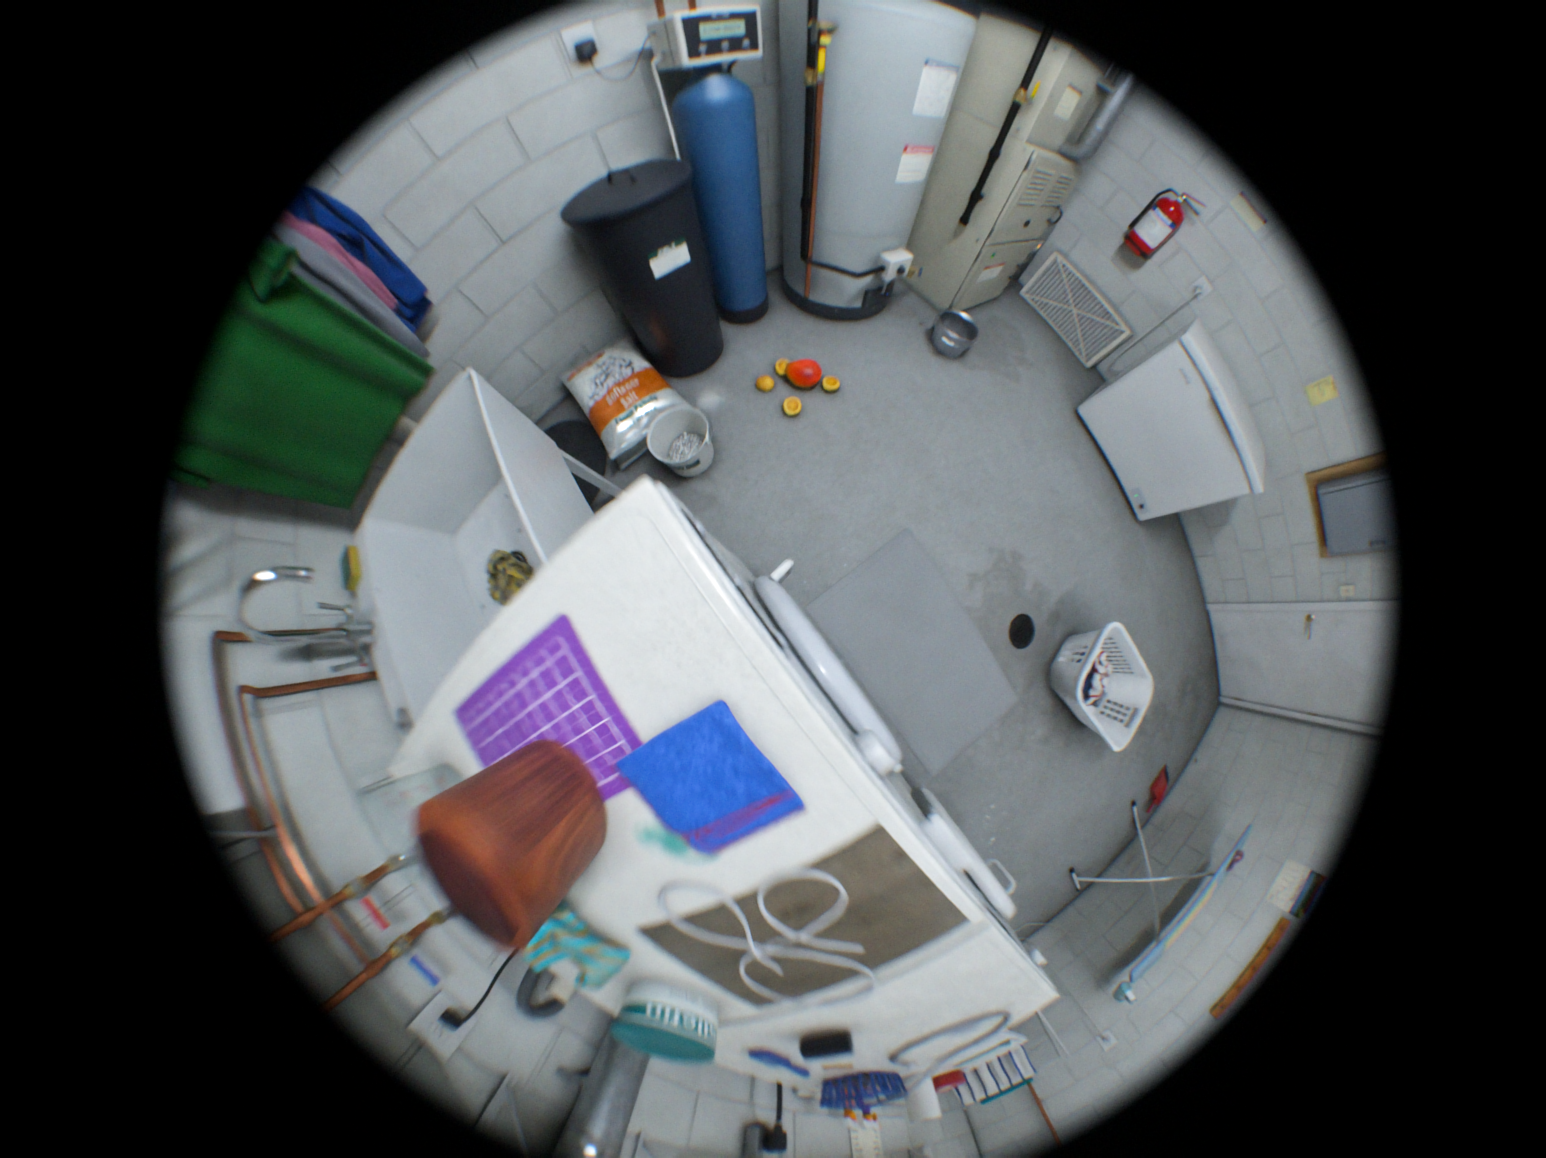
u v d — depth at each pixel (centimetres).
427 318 48.9
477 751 28.3
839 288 107.9
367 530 42.3
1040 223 65.5
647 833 27.9
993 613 123.3
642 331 97.2
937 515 124.9
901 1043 25.3
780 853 27.7
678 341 104.3
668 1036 17.2
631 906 27.7
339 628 34.3
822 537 125.4
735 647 28.5
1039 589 123.2
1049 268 100.6
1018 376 126.4
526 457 50.7
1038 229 69.9
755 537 125.8
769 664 28.4
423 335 52.3
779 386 127.6
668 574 28.7
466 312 59.3
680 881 27.8
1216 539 96.7
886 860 27.4
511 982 23.0
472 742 28.4
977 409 126.1
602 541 28.9
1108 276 75.1
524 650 28.5
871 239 80.4
